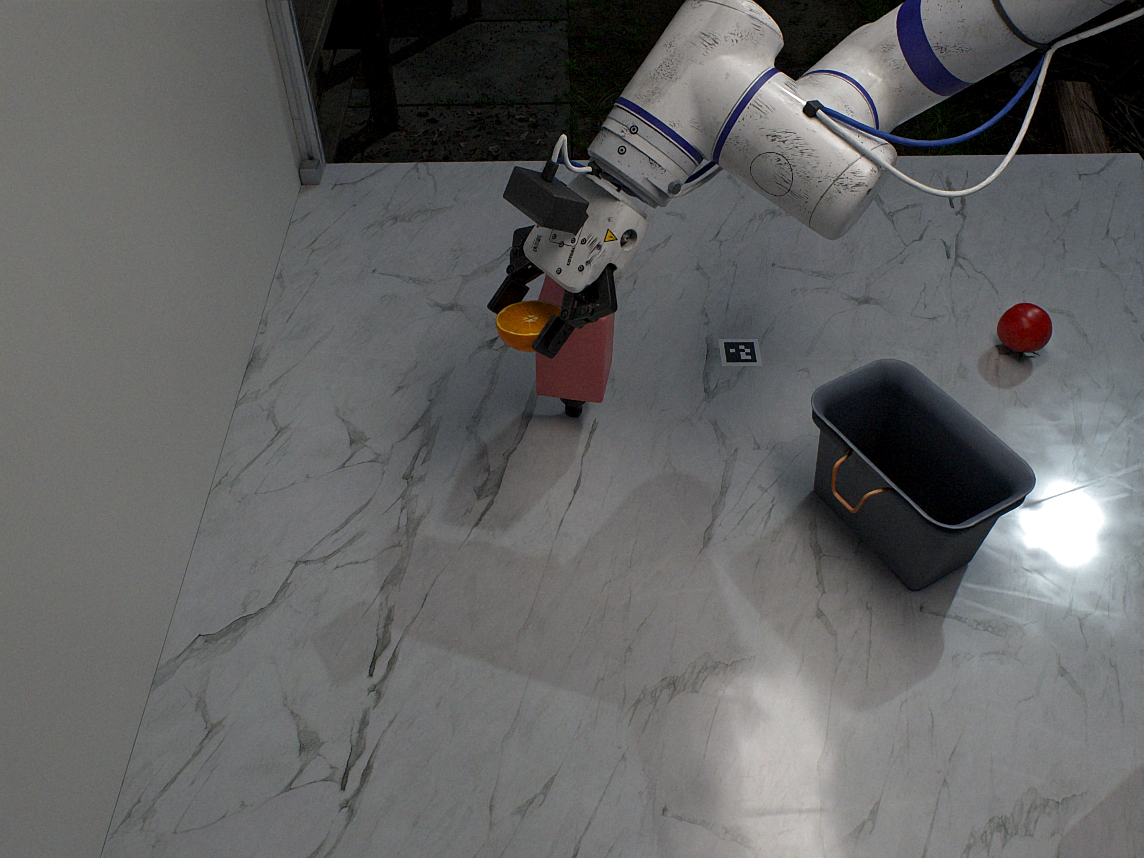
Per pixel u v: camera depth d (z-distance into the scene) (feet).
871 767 3.069
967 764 3.073
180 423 3.544
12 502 2.474
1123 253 4.756
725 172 5.239
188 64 3.665
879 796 3.009
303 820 2.974
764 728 3.158
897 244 4.817
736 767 3.073
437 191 5.144
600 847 2.914
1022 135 2.947
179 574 3.517
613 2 12.816
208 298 3.836
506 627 3.411
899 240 4.838
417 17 12.559
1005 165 2.941
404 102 11.171
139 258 3.225
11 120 2.493
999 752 3.098
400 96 11.260
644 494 3.796
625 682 3.269
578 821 2.965
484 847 2.917
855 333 4.393
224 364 4.003
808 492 3.796
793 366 4.257
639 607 3.460
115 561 3.027
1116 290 4.575
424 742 3.135
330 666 3.316
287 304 4.555
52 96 2.693
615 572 3.558
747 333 4.399
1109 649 3.336
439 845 2.921
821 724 3.165
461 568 3.575
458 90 11.343
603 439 3.985
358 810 2.992
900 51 3.119
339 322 4.469
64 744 2.710
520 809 2.991
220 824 2.968
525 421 4.054
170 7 3.505
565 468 3.885
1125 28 11.702
